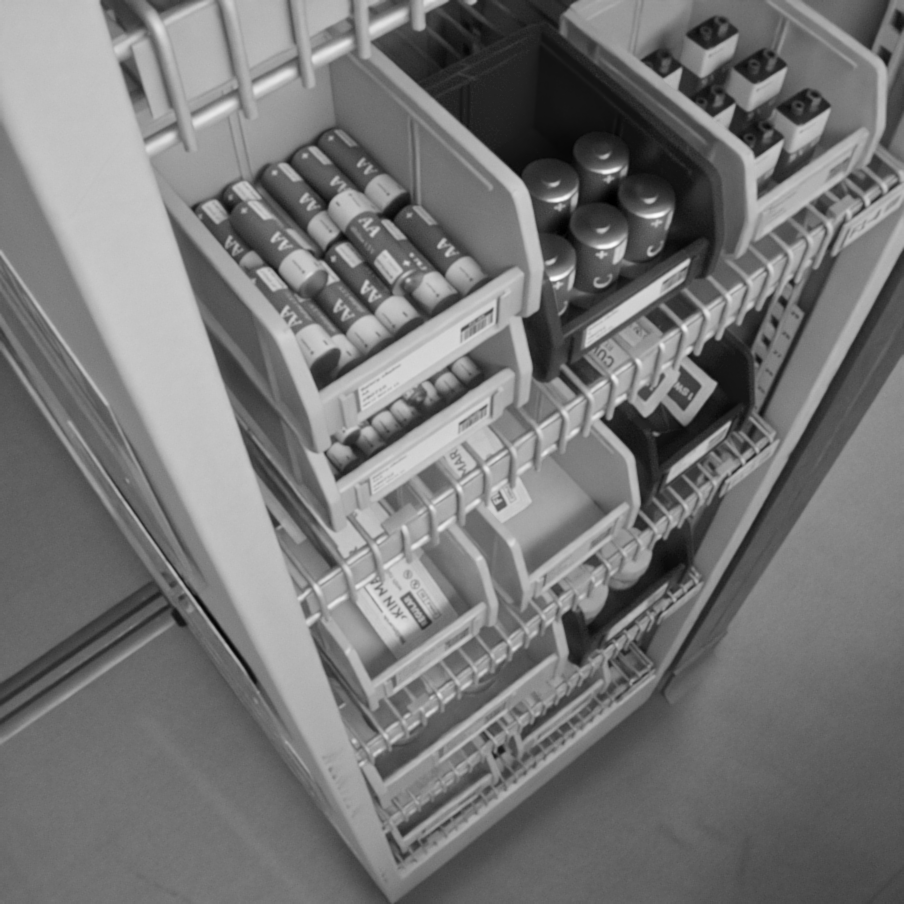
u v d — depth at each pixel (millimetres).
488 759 1235
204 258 391
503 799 1366
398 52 942
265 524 380
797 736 1565
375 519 772
